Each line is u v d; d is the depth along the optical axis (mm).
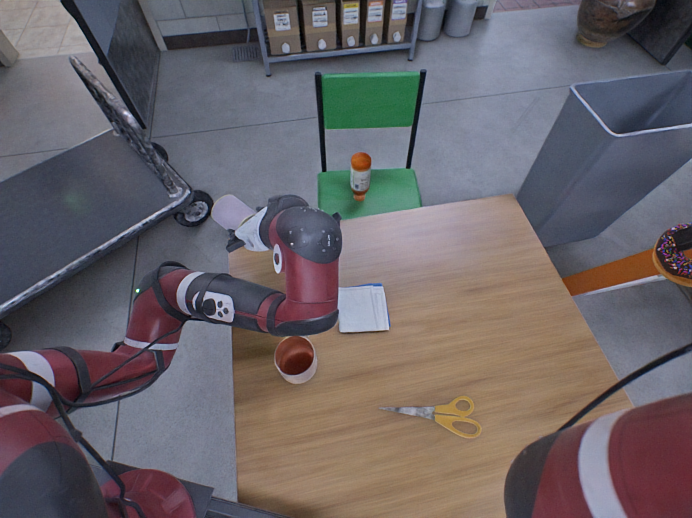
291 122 2283
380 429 712
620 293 1687
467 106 2384
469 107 2379
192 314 702
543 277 892
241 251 921
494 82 2524
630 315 1630
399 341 804
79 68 1399
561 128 1349
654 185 1479
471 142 2206
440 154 2149
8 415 357
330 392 747
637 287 1704
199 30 2618
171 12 2489
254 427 711
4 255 1421
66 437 377
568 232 1716
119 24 2065
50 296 1646
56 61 2595
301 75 2541
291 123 2278
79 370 559
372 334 812
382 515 640
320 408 730
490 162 2120
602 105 1376
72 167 1669
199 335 1560
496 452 693
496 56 2691
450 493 658
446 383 759
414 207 1363
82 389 553
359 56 2671
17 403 382
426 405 736
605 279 1241
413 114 1280
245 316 619
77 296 1648
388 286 875
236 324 641
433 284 879
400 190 1406
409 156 1419
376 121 1284
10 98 2374
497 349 797
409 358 785
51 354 543
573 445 288
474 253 926
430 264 908
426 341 805
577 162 1302
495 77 2555
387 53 2695
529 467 333
